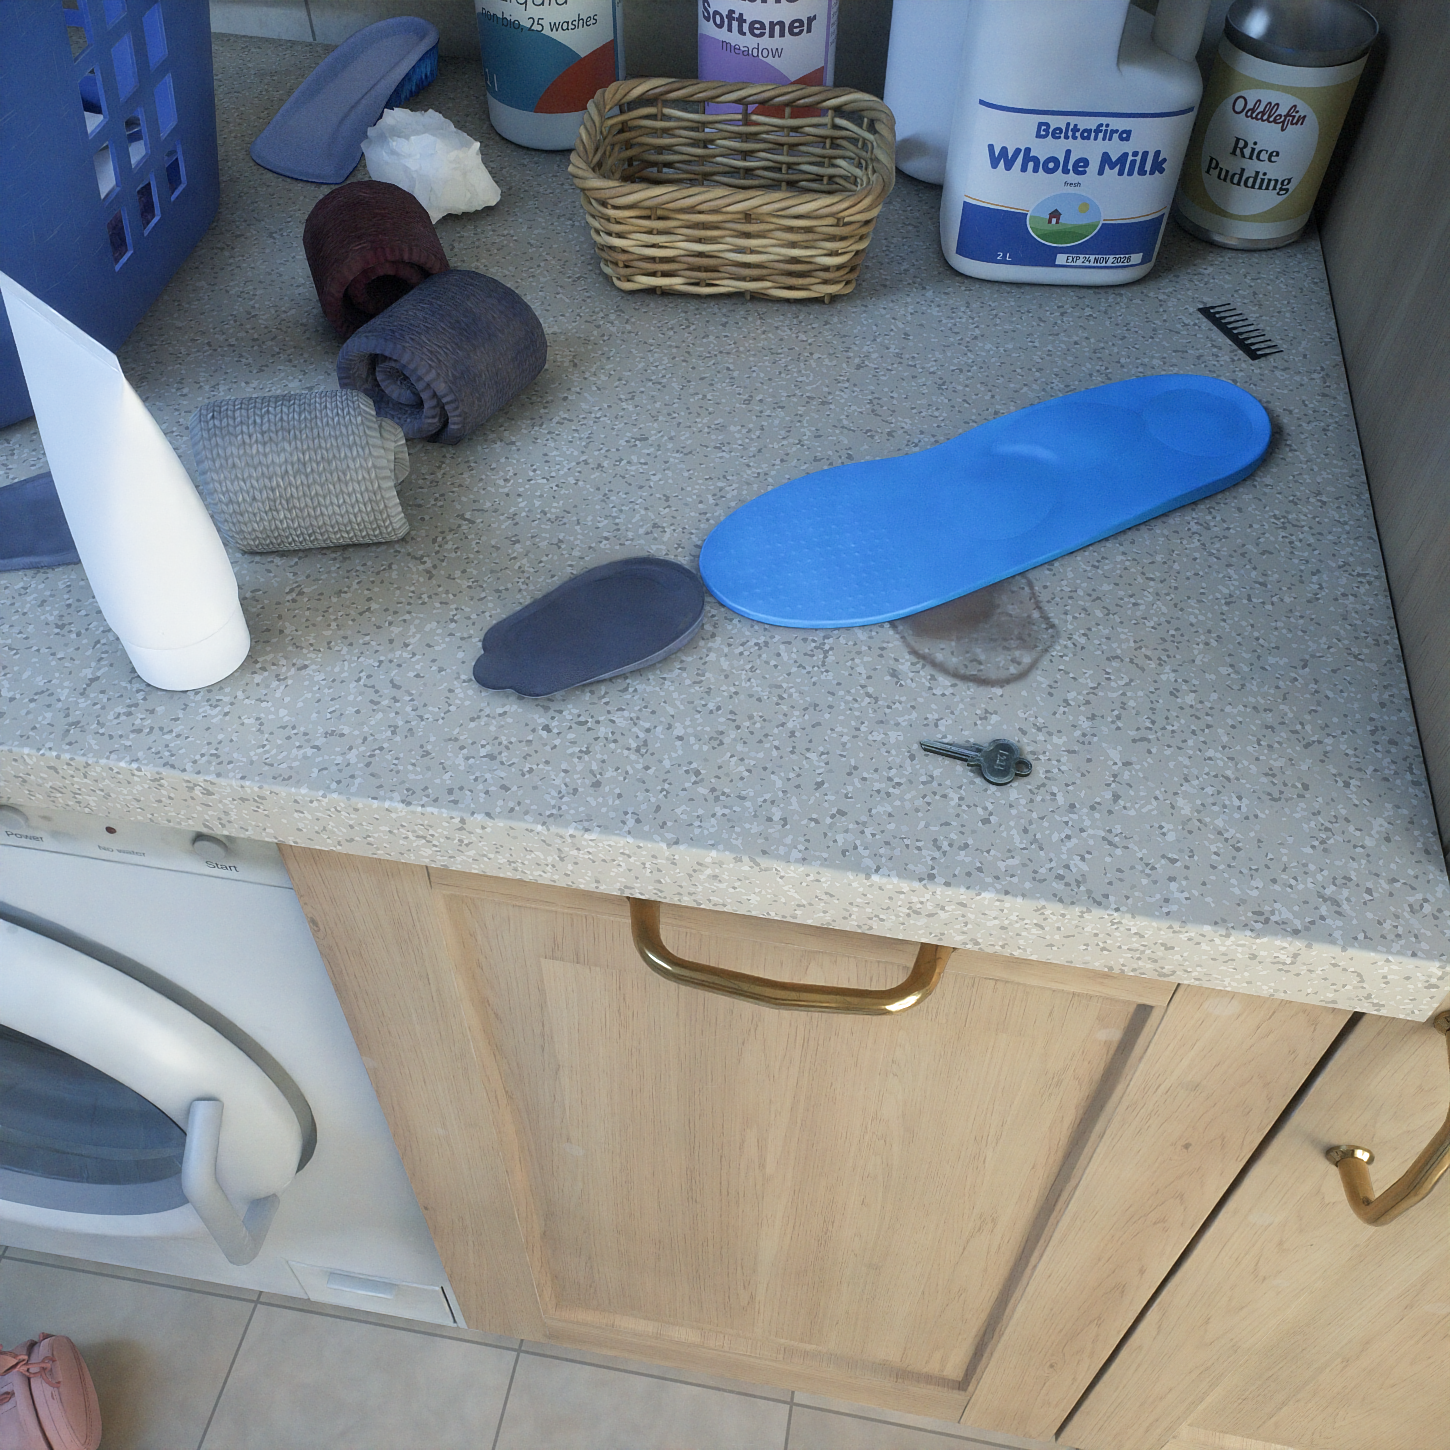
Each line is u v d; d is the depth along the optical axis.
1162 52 0.683
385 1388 1.229
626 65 0.912
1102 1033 0.624
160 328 0.714
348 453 0.573
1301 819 0.513
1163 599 0.590
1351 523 0.624
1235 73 0.720
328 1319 1.267
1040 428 0.652
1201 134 0.757
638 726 0.539
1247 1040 0.594
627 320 0.725
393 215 0.688
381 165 0.769
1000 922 0.500
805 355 0.706
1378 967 0.480
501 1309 1.063
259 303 0.731
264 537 0.584
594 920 0.629
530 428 0.664
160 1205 1.009
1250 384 0.693
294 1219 1.096
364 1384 1.231
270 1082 0.879
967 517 0.614
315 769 0.523
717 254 0.710
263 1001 0.814
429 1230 0.959
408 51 0.884
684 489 0.635
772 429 0.665
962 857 0.499
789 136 0.765
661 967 0.559
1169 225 0.794
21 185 0.582
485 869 0.534
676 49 0.899
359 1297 1.226
